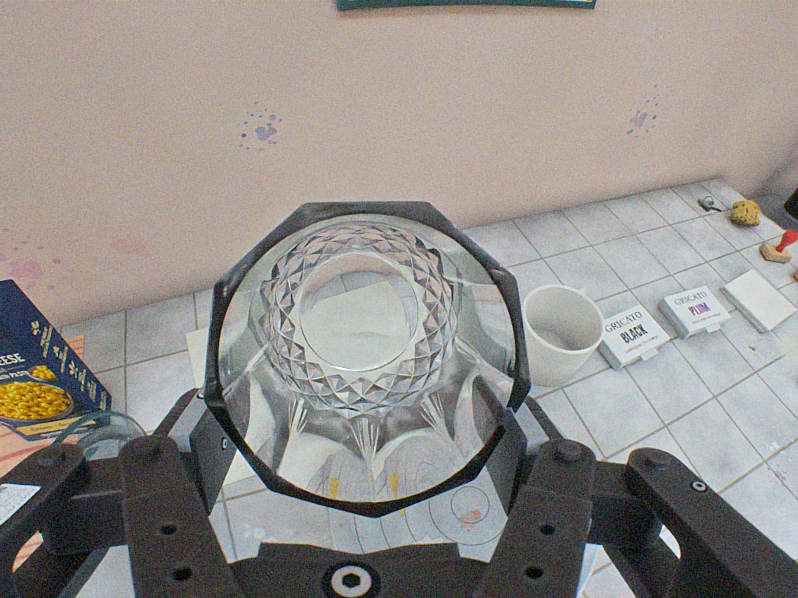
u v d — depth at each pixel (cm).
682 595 6.3
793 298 64.3
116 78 36.1
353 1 38.7
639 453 8.6
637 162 73.7
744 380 53.3
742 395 51.7
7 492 6.2
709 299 60.3
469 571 5.9
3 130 34.9
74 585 6.8
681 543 6.5
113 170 42.5
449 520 30.5
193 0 34.1
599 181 73.8
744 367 54.7
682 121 69.8
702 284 65.2
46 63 32.7
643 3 49.7
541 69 52.9
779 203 102.0
